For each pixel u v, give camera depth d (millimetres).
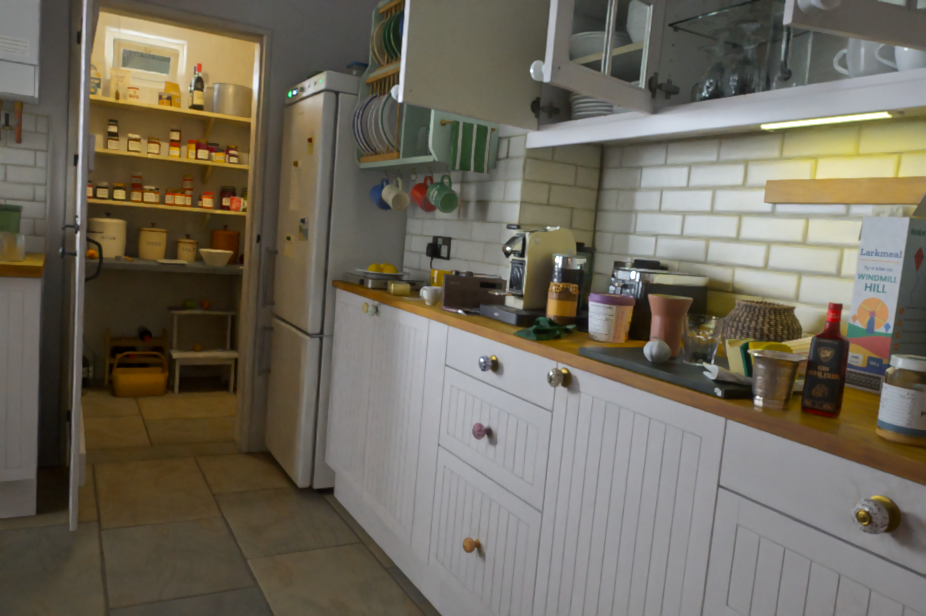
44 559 2300
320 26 3390
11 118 2854
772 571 1114
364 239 2959
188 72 4698
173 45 4696
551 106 2213
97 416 3869
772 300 1806
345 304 2822
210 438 3663
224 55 4789
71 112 2954
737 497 1174
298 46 3354
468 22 1986
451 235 2667
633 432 1391
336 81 2815
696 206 2029
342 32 3443
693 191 2040
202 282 4917
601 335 1757
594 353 1473
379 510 2475
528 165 2259
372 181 2941
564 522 1573
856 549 998
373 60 2835
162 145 4683
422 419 2199
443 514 2066
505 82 2097
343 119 2849
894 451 948
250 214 3405
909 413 972
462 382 1986
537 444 1668
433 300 2261
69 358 3074
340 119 2843
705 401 1211
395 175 2986
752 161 1873
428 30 1909
